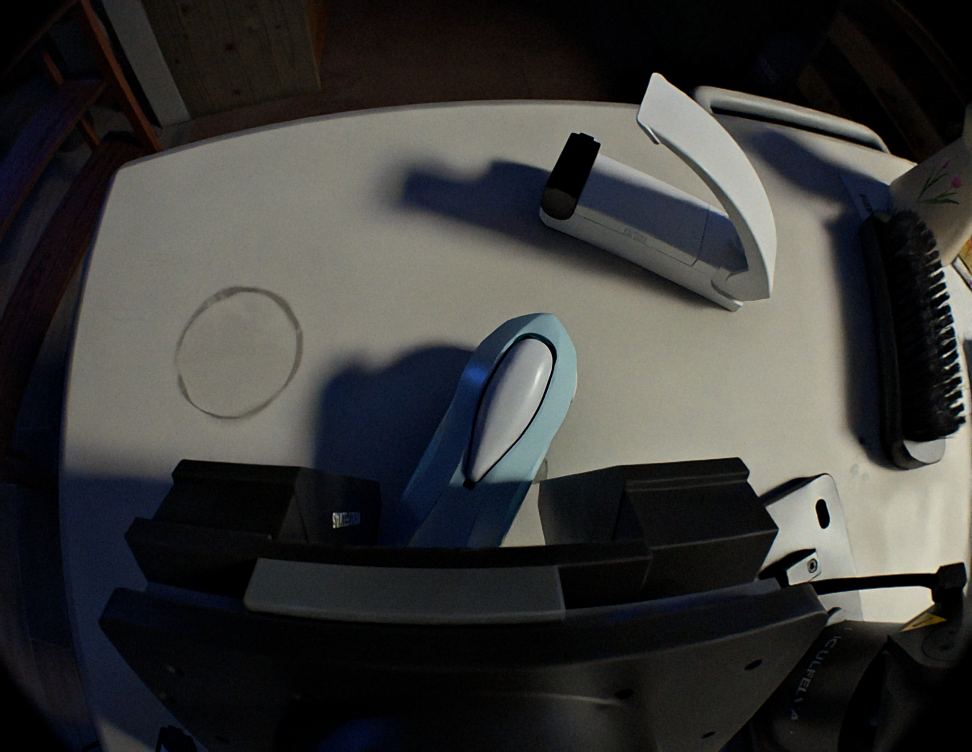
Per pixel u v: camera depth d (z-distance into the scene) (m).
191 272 0.209
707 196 0.241
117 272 0.207
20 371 0.730
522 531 0.184
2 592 0.807
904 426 0.188
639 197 0.205
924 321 0.185
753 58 1.295
